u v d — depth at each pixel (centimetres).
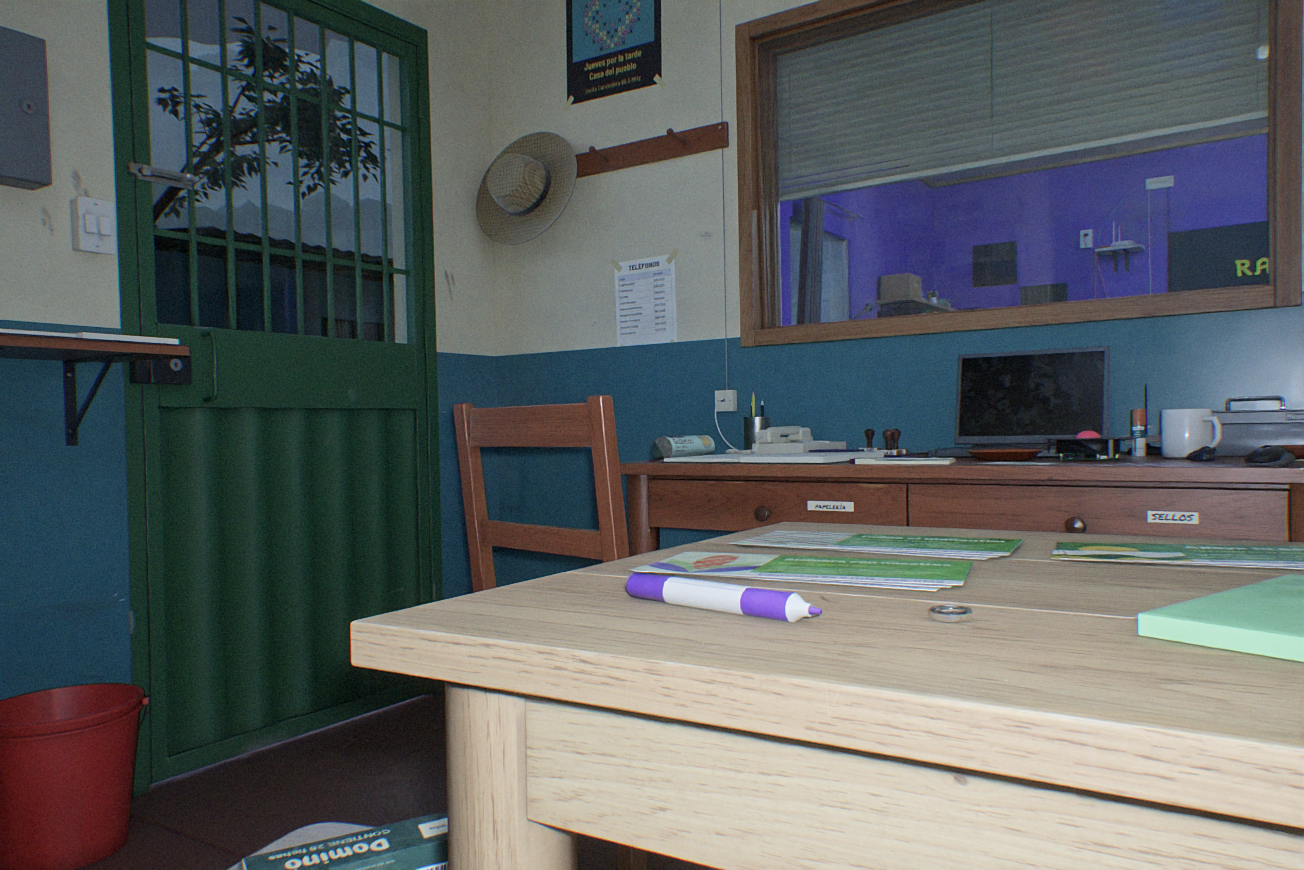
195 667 238.1
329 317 270.0
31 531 206.1
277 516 257.1
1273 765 29.3
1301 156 197.7
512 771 49.7
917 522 178.8
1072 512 163.9
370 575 282.5
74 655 213.0
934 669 38.6
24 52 198.8
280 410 258.1
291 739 261.6
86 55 216.7
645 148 285.9
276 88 257.8
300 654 262.1
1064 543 74.4
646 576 55.0
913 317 242.5
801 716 37.3
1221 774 30.0
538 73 310.5
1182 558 65.5
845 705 36.4
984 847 37.8
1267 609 44.2
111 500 219.6
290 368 258.4
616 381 295.9
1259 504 149.1
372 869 75.8
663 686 40.6
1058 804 36.3
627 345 293.4
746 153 267.8
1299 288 198.2
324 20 268.9
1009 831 37.3
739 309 271.5
